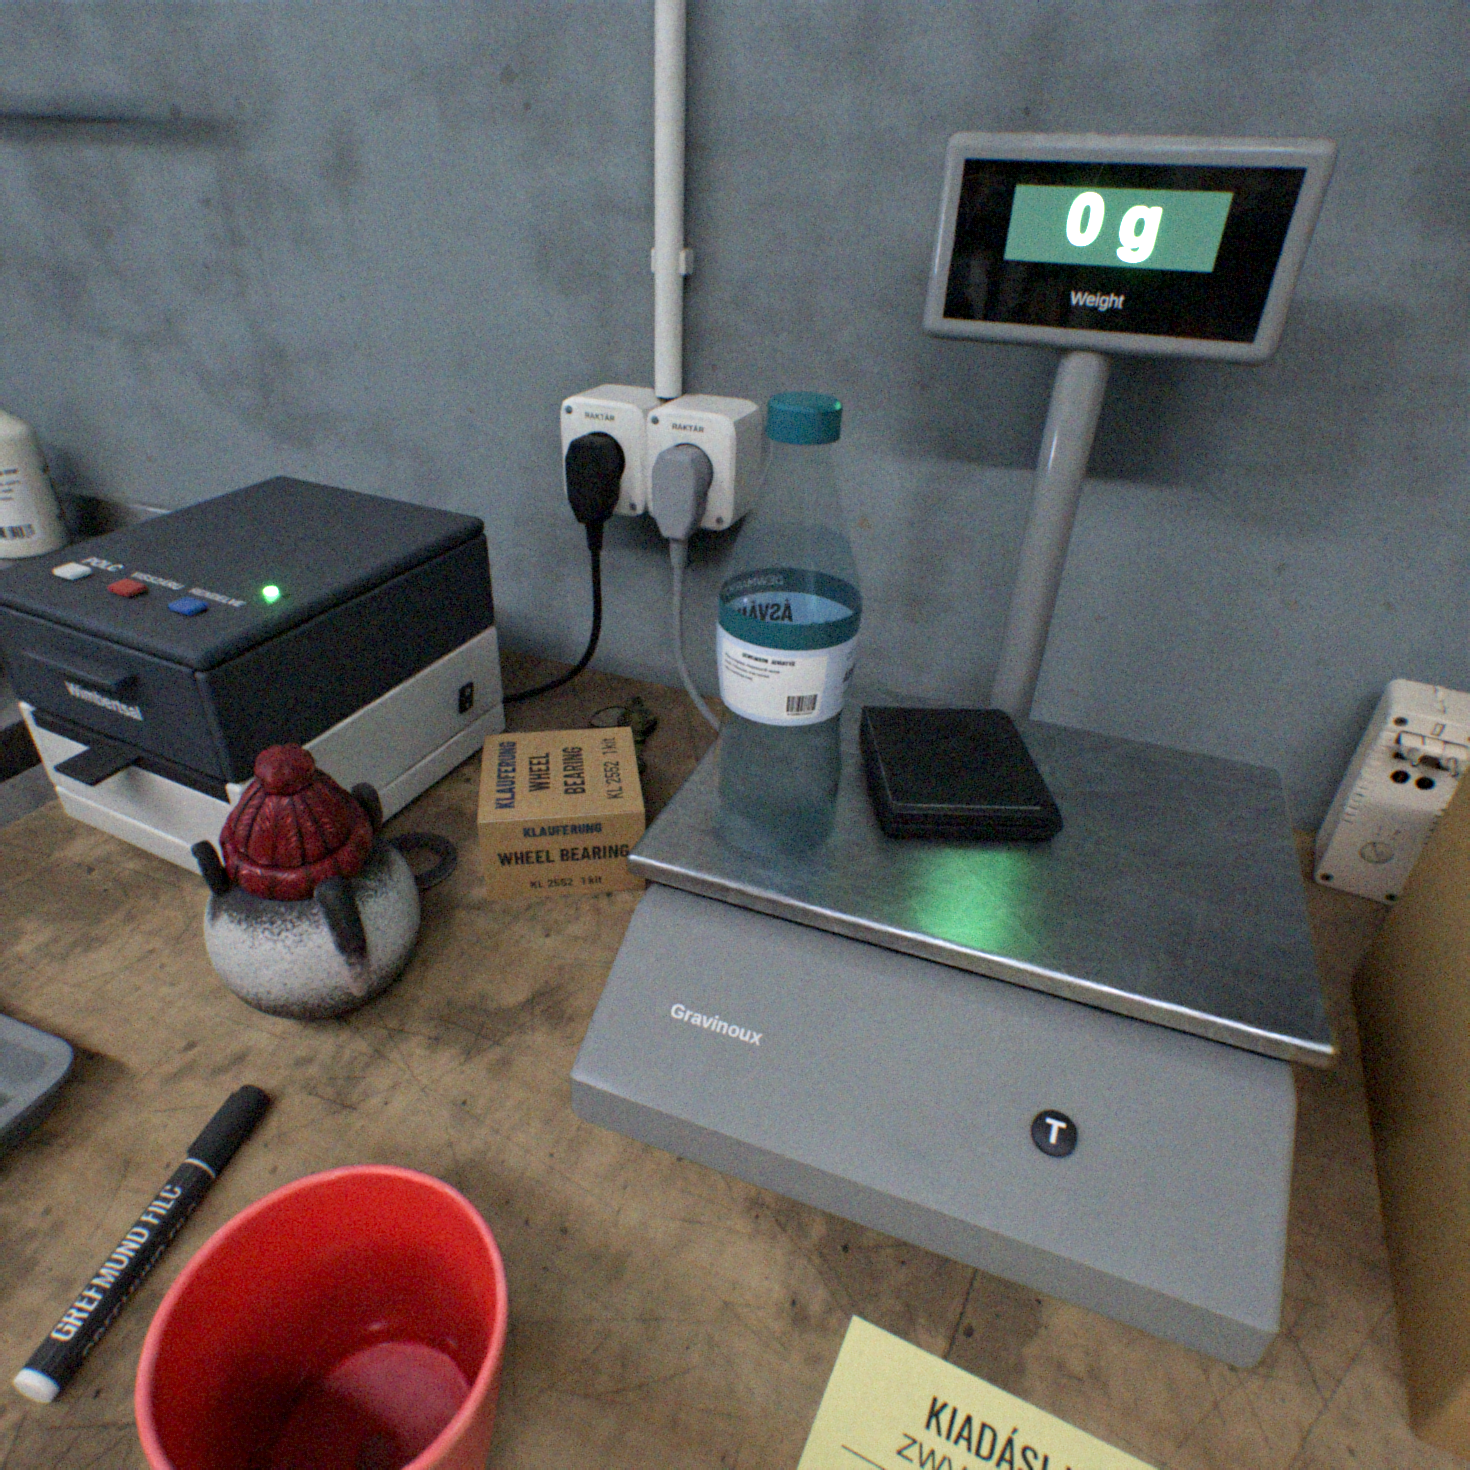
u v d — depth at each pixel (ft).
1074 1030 1.342
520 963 1.811
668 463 2.156
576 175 2.193
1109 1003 1.333
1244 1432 1.159
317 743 1.893
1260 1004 1.304
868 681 2.523
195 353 2.897
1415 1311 1.234
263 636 1.703
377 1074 1.583
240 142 2.494
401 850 2.094
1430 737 1.834
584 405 2.263
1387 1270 1.336
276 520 2.137
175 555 1.953
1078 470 1.768
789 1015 1.421
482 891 1.985
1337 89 1.620
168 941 1.834
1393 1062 1.516
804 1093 1.363
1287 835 1.641
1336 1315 1.282
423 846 2.097
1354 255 1.715
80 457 3.329
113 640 1.692
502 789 1.949
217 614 1.725
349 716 1.967
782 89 1.946
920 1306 1.280
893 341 2.095
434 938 1.862
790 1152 1.327
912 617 2.388
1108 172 1.512
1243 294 1.521
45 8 2.533
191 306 2.817
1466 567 1.873
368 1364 1.178
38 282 3.013
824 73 1.904
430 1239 1.113
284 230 2.568
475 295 2.438
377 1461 1.081
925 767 1.693
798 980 1.444
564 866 1.944
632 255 2.231
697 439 2.191
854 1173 1.300
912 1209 1.278
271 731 1.777
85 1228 1.343
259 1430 1.076
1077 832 1.635
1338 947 1.898
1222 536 2.020
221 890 1.542
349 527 2.110
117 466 3.276
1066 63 1.746
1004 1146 1.284
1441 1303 1.177
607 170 2.160
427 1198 1.086
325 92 2.336
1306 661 2.071
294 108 2.388
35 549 3.230
